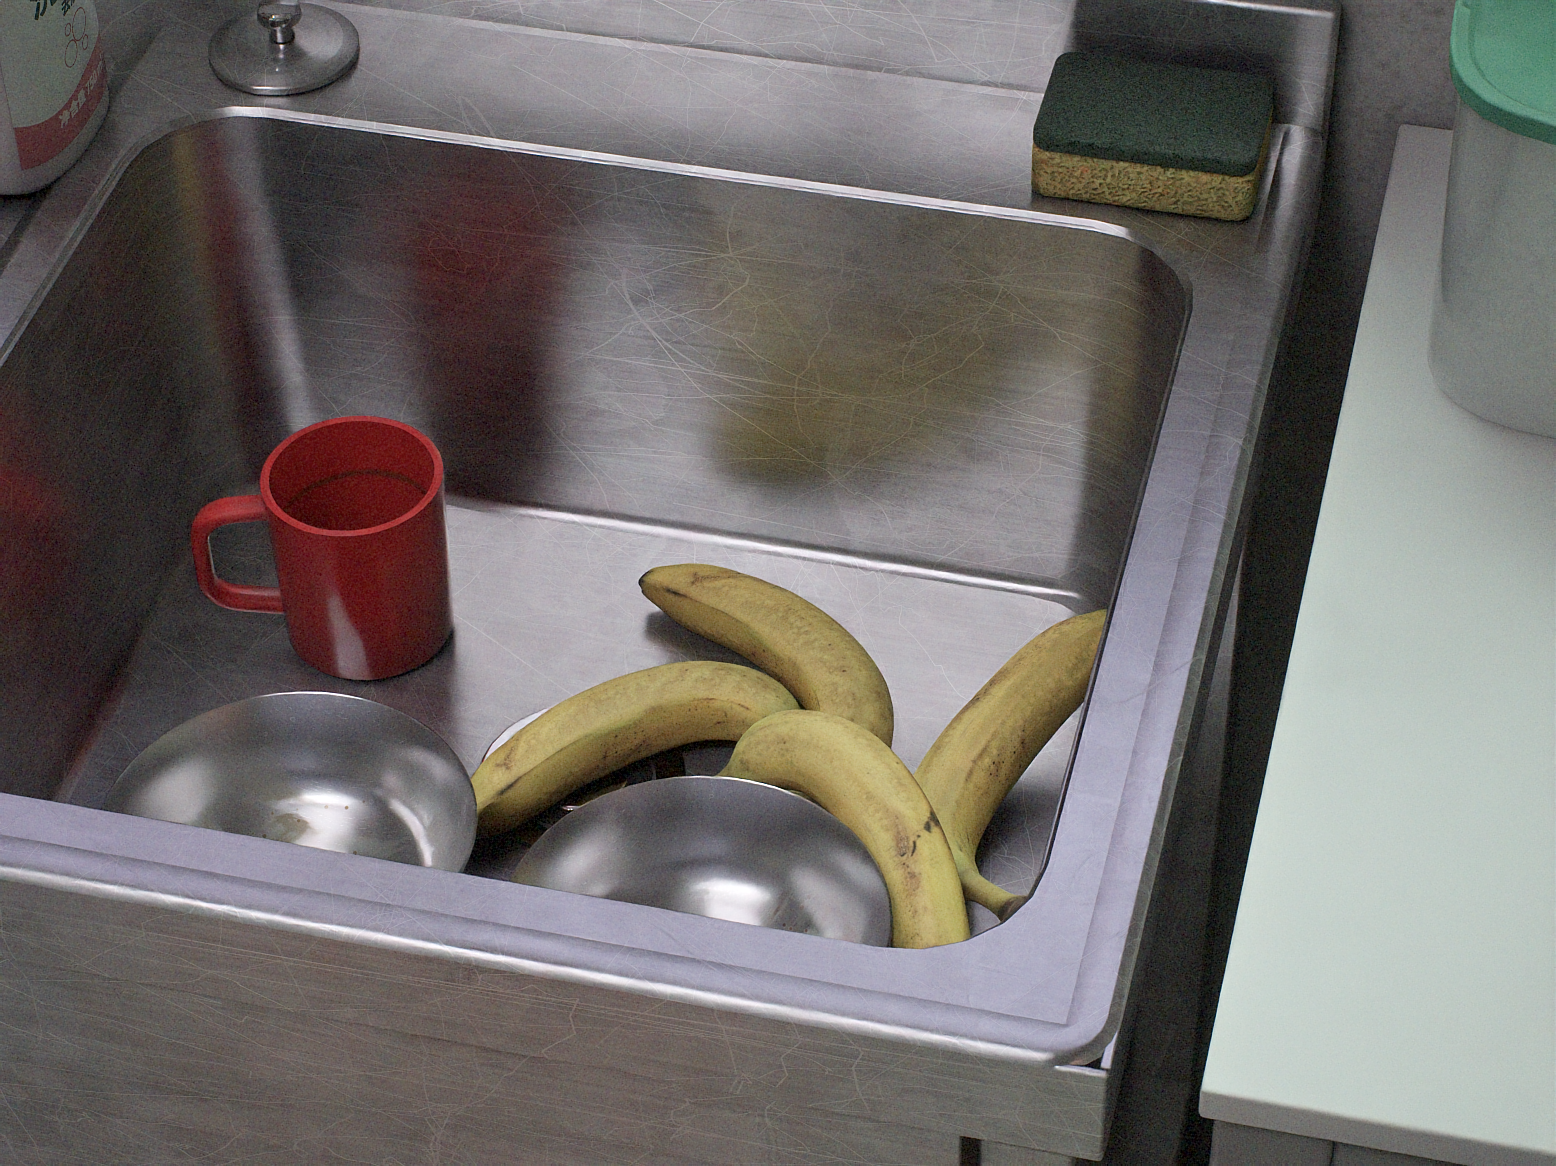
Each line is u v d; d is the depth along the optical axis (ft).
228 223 5.325
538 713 5.232
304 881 4.111
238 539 5.524
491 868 5.019
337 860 4.134
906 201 5.035
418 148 5.181
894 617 5.373
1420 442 4.629
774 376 5.284
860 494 5.385
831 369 5.250
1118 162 4.952
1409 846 4.118
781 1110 4.100
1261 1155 3.941
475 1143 4.288
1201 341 4.788
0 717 4.927
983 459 5.286
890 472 5.344
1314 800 4.173
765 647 5.209
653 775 5.144
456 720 5.231
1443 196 5.006
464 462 5.537
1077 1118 3.949
